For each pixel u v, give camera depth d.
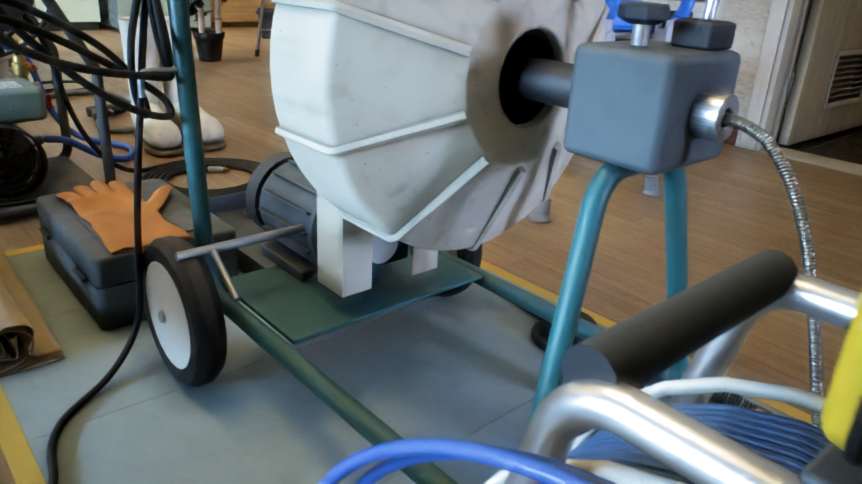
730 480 0.191
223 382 0.903
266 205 0.982
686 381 0.348
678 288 0.663
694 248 1.450
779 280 0.306
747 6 2.263
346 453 0.786
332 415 0.850
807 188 1.933
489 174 0.655
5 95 1.371
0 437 0.777
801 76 2.296
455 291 1.122
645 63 0.487
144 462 0.753
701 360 0.359
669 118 0.490
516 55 0.849
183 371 0.862
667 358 0.246
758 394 0.317
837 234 1.582
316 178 0.657
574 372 0.239
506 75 0.848
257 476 0.743
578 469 0.197
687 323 0.257
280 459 0.770
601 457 0.303
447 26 0.568
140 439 0.788
